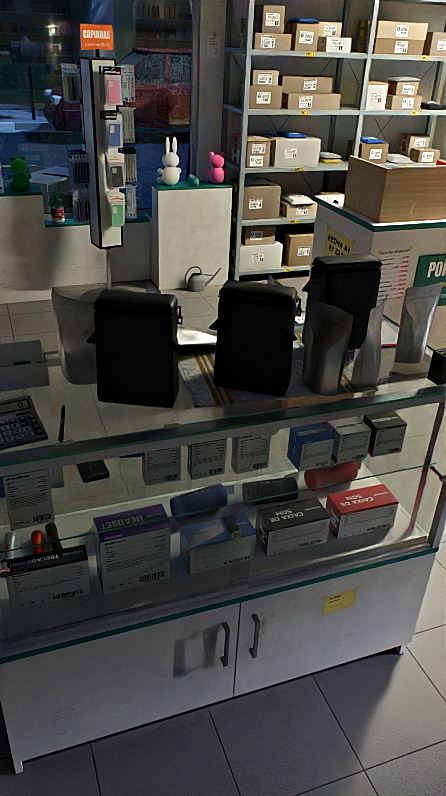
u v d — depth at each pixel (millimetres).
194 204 4542
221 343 1391
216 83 4562
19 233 4229
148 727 1800
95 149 3953
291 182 5127
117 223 4122
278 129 4879
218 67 4514
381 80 4969
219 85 4575
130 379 1335
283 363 1378
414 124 5249
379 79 4960
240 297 1330
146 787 1658
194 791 1655
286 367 1383
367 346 1427
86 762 1708
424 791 1678
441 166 3157
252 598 1623
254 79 4293
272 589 1633
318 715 1853
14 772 1677
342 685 1941
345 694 1915
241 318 1351
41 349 1498
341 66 4774
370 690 1930
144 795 1641
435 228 3303
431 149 5030
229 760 1728
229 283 1357
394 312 3481
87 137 4008
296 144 4596
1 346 1482
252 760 1731
